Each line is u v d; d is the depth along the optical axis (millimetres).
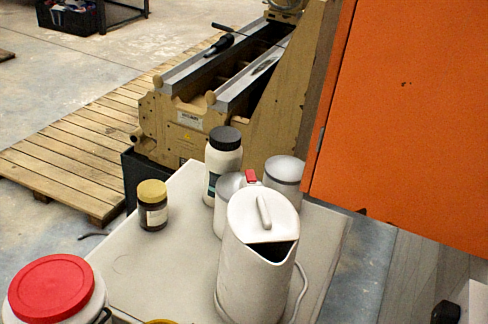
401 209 713
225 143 981
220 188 951
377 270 2096
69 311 617
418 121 623
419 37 563
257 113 1505
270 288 719
